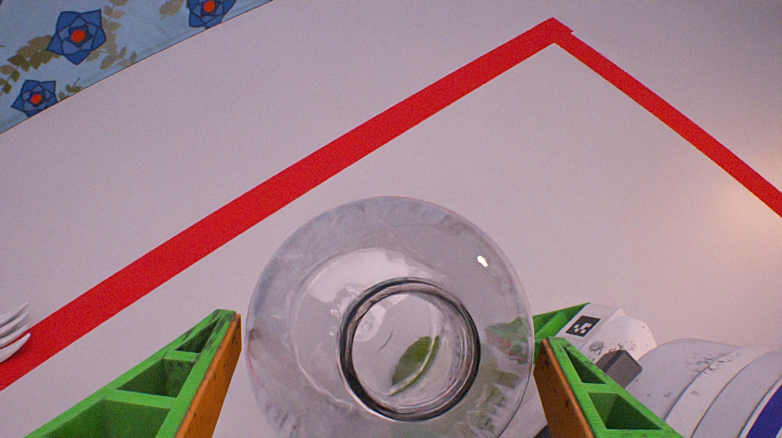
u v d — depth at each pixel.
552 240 0.436
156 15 0.492
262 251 0.411
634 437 0.086
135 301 0.381
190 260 0.402
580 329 0.266
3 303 0.370
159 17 0.495
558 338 0.116
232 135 0.469
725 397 0.131
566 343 0.114
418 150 0.475
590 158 0.486
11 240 0.398
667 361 0.160
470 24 0.576
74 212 0.416
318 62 0.526
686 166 0.492
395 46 0.547
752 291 0.424
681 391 0.145
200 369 0.093
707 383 0.140
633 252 0.436
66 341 0.360
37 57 0.434
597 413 0.092
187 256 0.404
